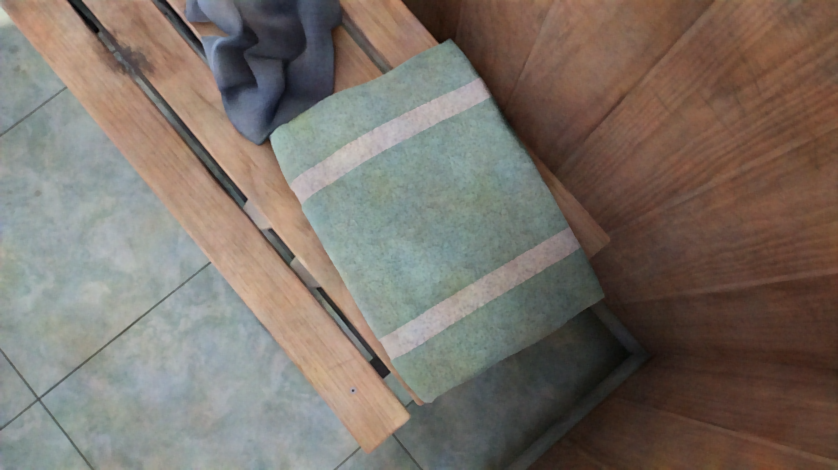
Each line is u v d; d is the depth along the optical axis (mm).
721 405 802
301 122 781
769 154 527
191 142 1305
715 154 584
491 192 766
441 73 806
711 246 707
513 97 877
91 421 1231
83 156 1296
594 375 1265
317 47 825
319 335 818
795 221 556
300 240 833
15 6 864
